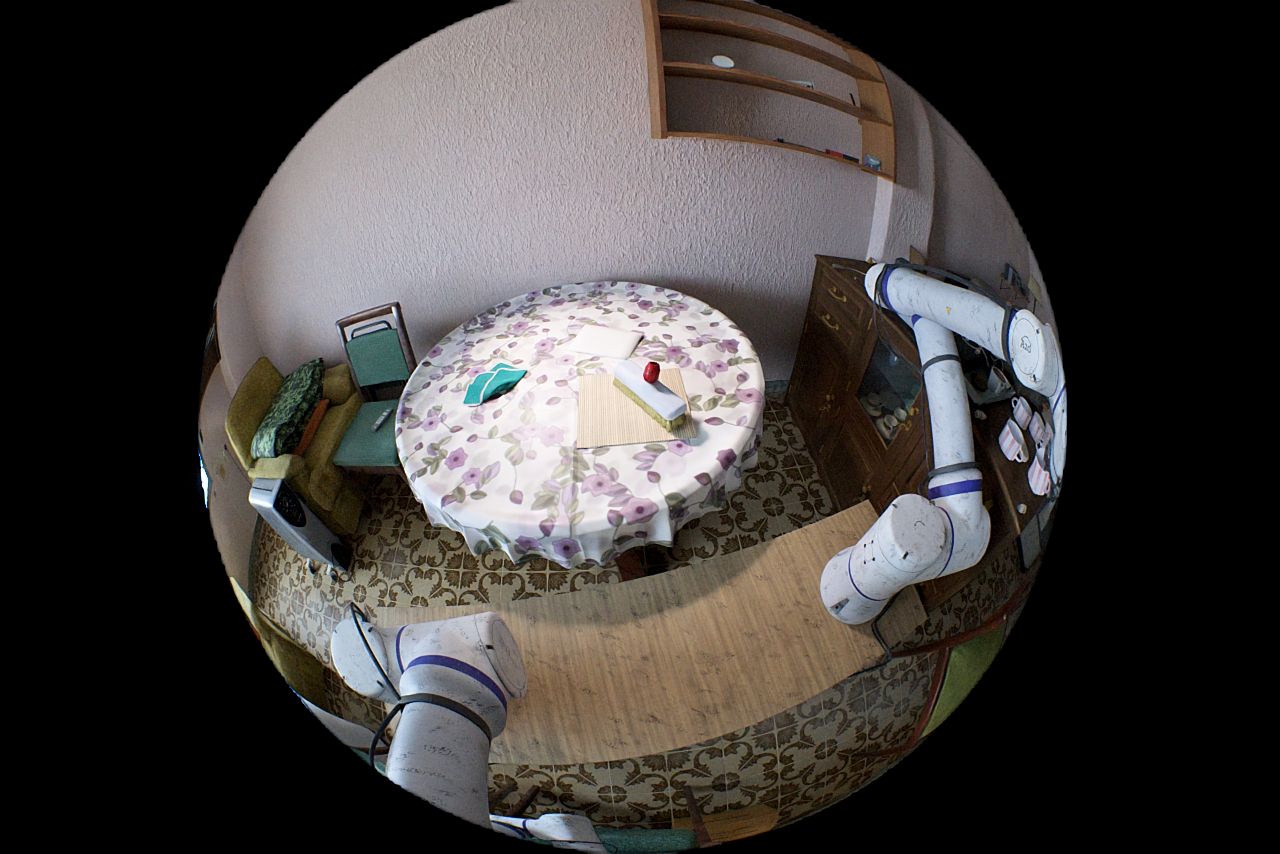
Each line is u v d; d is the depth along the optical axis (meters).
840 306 1.273
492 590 1.321
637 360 1.097
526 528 0.704
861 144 1.019
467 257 1.393
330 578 1.250
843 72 0.686
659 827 0.519
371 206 1.091
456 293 1.509
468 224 1.284
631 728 0.510
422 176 1.070
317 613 1.075
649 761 0.808
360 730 0.567
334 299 1.368
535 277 1.511
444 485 0.792
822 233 1.401
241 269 0.845
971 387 0.669
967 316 0.357
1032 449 0.505
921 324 0.645
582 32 0.680
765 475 1.676
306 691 0.490
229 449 1.074
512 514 0.733
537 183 1.206
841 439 1.393
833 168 1.150
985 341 0.324
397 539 1.469
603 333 1.196
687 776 0.742
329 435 1.341
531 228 1.346
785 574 0.731
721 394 0.974
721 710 0.525
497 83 0.828
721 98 0.961
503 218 1.294
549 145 1.092
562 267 1.492
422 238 1.281
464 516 0.726
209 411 0.750
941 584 0.689
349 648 0.352
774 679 0.558
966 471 0.491
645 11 0.540
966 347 0.721
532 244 1.399
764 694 0.537
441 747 0.193
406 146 0.935
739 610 0.684
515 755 0.444
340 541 1.376
